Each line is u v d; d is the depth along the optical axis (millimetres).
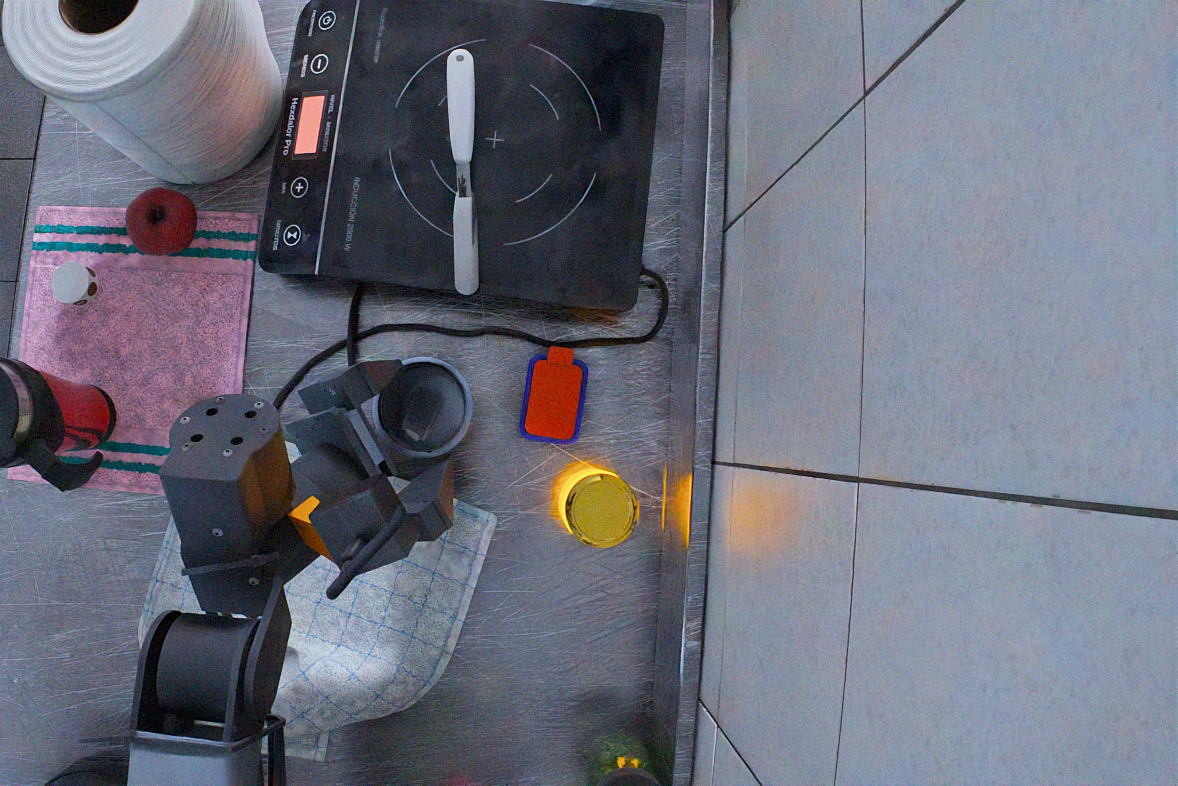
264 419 394
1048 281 218
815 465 397
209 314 699
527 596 683
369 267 643
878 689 306
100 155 717
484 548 682
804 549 403
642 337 692
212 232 705
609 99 651
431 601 680
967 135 266
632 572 684
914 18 306
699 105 644
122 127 572
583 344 692
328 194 647
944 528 269
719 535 568
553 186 646
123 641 684
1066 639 197
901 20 318
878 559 319
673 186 708
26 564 690
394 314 702
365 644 678
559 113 650
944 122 282
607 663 679
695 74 666
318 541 394
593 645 680
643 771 586
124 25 520
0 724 679
